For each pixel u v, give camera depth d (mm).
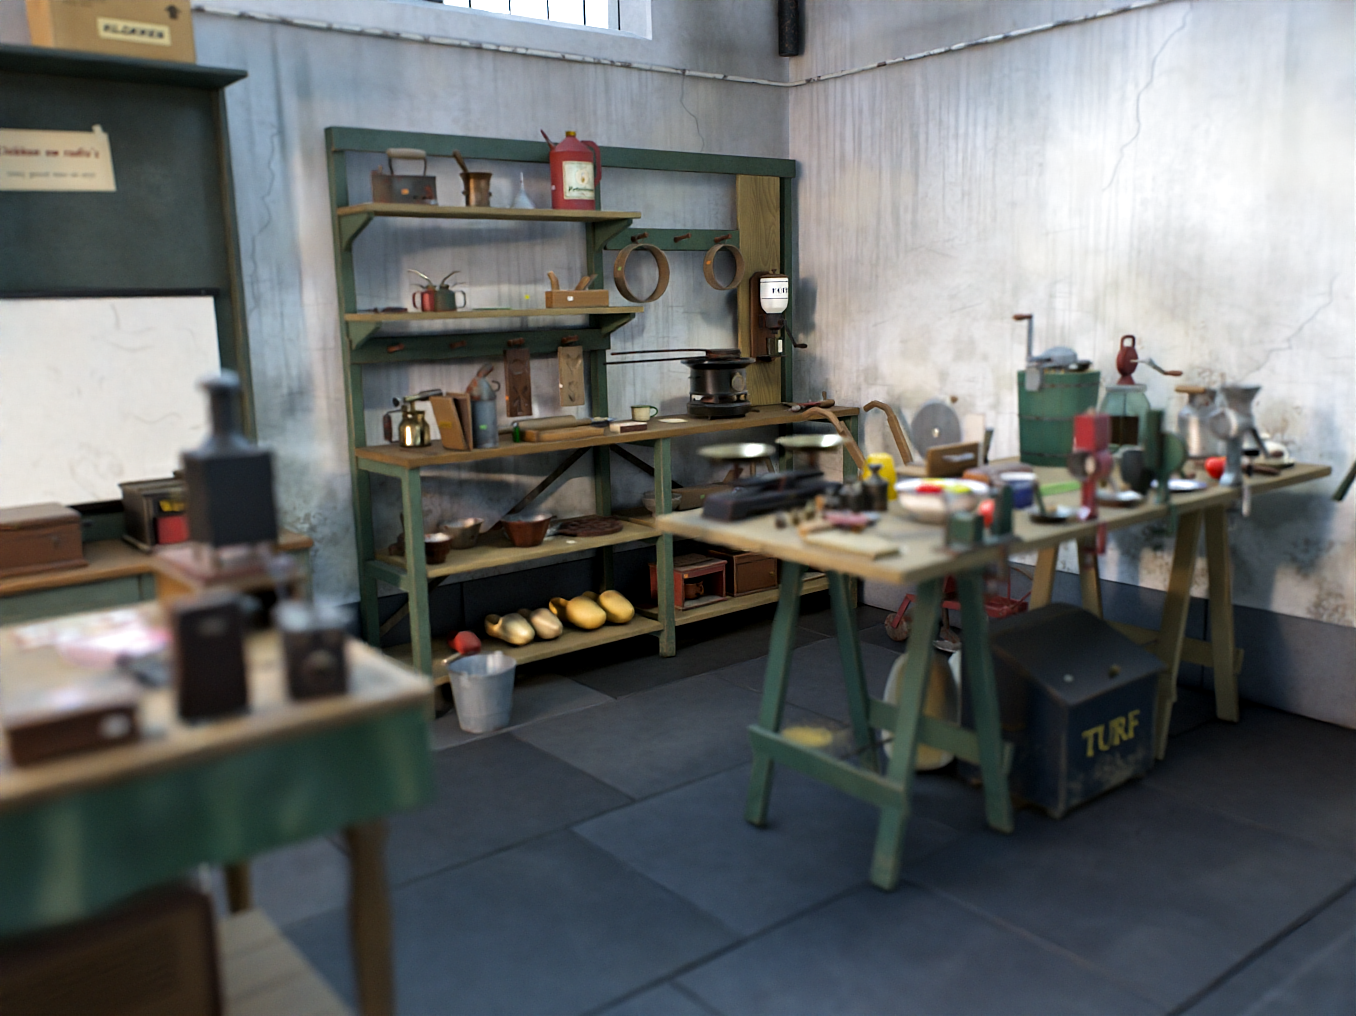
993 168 4046
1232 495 2924
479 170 3941
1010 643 2903
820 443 2917
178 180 3330
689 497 4420
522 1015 2110
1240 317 3453
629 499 4509
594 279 4200
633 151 4211
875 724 2993
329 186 3596
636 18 4364
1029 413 3362
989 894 2489
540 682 3923
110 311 3251
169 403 3376
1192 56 3468
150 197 3290
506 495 4164
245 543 1831
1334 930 2333
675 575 4276
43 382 3171
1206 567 3632
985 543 2321
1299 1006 2093
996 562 4250
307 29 3532
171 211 3328
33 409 3165
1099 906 2434
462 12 3834
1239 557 3547
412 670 3697
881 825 2524
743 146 4644
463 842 2783
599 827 2842
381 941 1630
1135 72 3609
